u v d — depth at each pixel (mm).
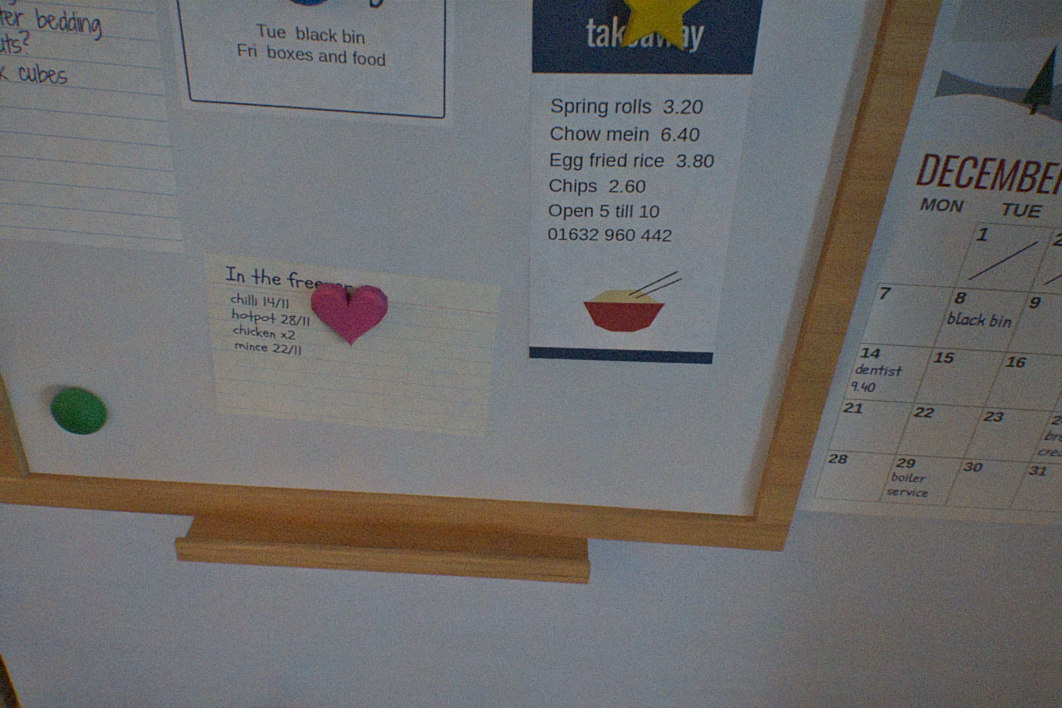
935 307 478
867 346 492
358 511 550
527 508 547
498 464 537
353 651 644
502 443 528
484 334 488
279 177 444
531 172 438
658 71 411
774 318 479
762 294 471
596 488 545
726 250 457
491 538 552
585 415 516
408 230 457
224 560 528
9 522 586
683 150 430
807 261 460
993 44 407
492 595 610
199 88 420
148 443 535
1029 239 456
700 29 401
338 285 473
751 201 444
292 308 482
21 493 549
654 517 548
